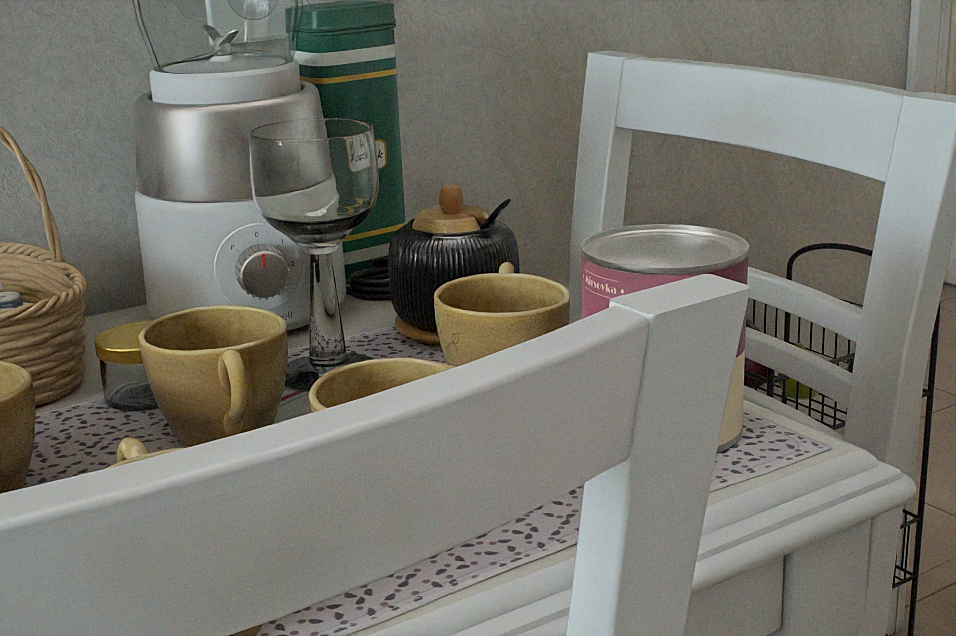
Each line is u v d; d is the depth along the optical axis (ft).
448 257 3.003
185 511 1.201
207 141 3.038
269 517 1.260
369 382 2.387
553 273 4.500
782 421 2.613
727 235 2.542
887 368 3.104
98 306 3.616
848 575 2.514
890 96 3.088
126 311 3.503
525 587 2.049
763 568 2.392
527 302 2.881
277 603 1.316
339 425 1.286
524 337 2.626
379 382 2.393
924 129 2.981
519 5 4.145
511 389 1.412
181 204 3.089
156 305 3.243
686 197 4.761
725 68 3.629
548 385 1.456
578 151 4.089
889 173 3.067
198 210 3.076
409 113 4.017
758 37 4.763
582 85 4.366
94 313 3.614
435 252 3.010
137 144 3.171
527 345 1.488
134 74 3.509
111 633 1.219
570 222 4.487
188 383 2.494
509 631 1.994
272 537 1.273
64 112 3.430
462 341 2.662
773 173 4.987
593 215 4.040
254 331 2.732
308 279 3.212
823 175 5.148
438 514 1.412
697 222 4.824
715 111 3.661
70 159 3.470
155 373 2.527
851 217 5.307
